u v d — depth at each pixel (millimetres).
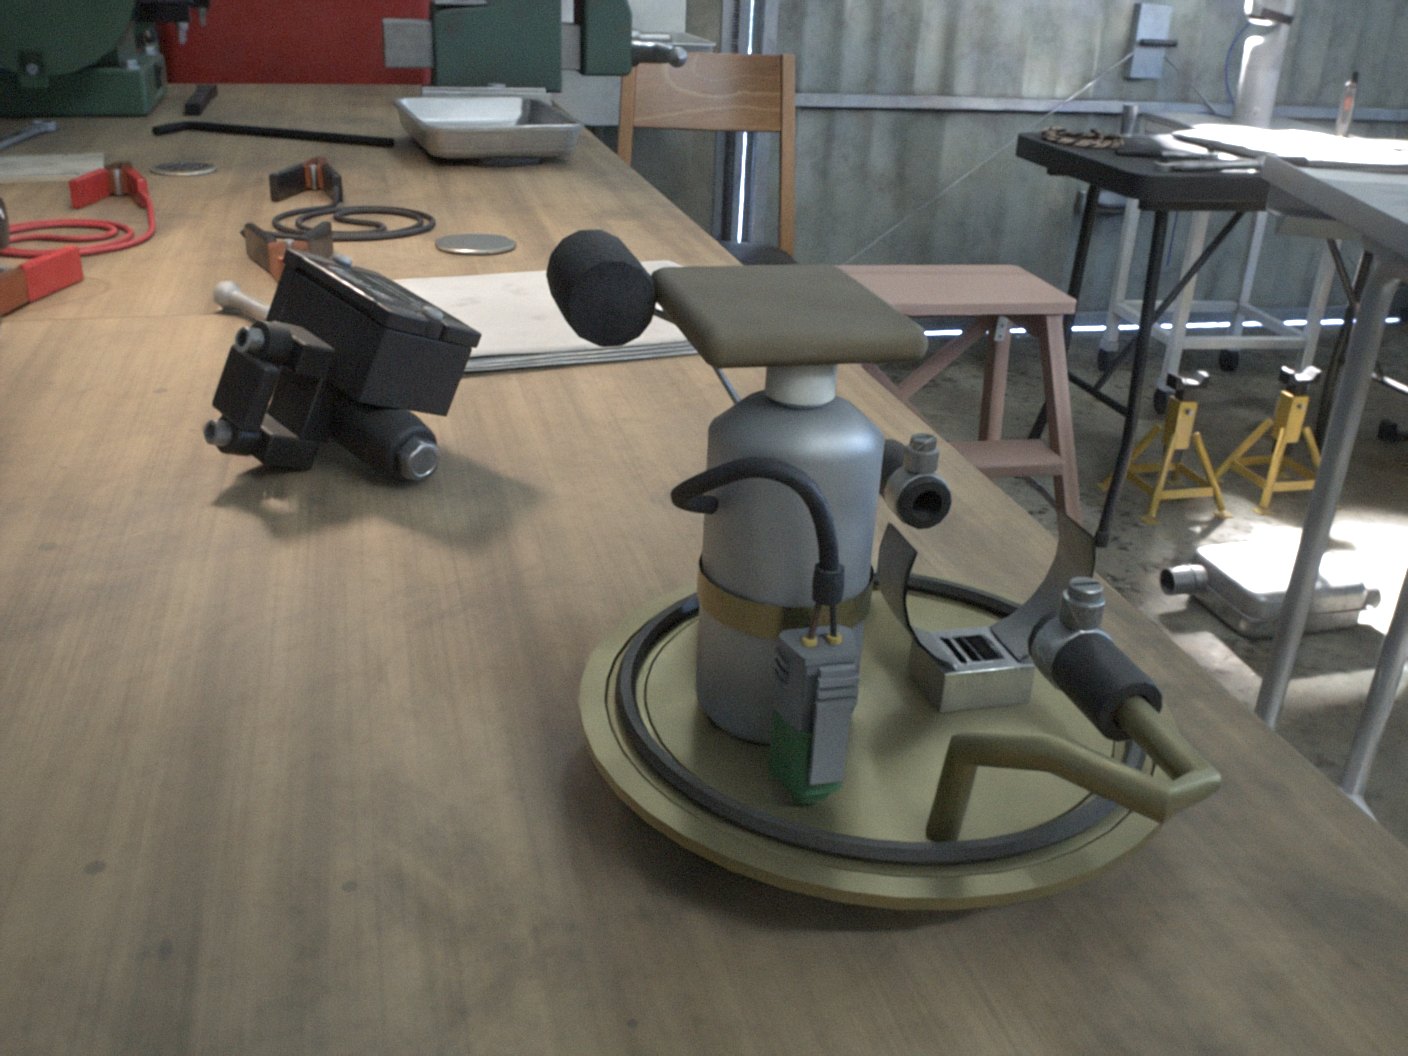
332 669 352
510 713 336
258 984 247
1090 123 3734
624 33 1397
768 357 256
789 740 264
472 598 392
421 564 411
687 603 345
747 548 272
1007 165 3717
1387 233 912
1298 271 4129
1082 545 306
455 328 464
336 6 1552
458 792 305
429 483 469
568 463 492
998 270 1971
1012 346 3814
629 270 286
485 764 315
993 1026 246
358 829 291
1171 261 3997
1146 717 242
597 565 415
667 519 450
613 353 606
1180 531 2659
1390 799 1837
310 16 1549
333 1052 233
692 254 811
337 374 455
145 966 250
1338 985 259
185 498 448
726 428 272
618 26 1392
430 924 264
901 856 256
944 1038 243
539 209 916
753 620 277
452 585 399
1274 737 341
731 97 2776
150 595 384
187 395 542
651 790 276
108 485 455
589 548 426
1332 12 3764
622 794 277
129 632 364
